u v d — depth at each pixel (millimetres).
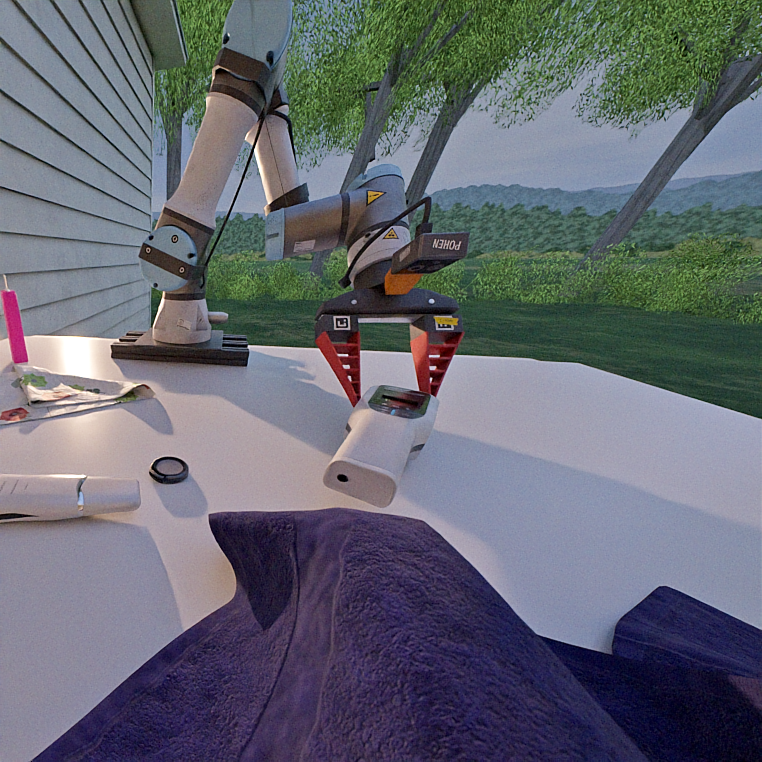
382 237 371
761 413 2300
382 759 85
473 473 309
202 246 484
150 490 294
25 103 1460
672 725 134
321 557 140
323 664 115
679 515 256
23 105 1449
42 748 140
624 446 346
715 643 169
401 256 325
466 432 379
